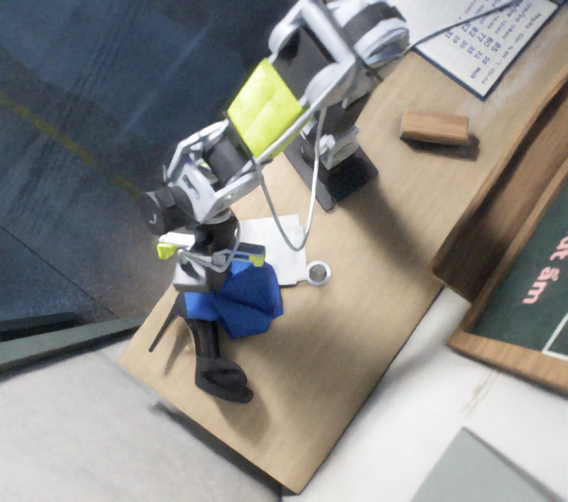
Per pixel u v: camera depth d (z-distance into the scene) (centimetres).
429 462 39.3
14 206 152.7
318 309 67.6
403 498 39.2
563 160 50.4
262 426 66.3
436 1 70.2
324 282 67.6
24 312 149.5
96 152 153.5
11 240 151.7
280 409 66.5
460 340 45.9
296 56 33.1
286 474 65.7
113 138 153.7
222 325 67.4
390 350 66.8
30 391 55.8
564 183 47.8
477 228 50.0
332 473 59.6
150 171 152.3
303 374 66.8
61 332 74.2
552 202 47.6
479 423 36.2
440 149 69.1
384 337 67.0
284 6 156.1
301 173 68.3
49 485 44.6
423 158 69.1
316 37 34.4
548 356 30.6
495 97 69.6
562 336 31.7
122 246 150.4
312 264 67.8
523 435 30.6
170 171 44.5
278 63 34.4
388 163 69.2
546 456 28.1
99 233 151.0
